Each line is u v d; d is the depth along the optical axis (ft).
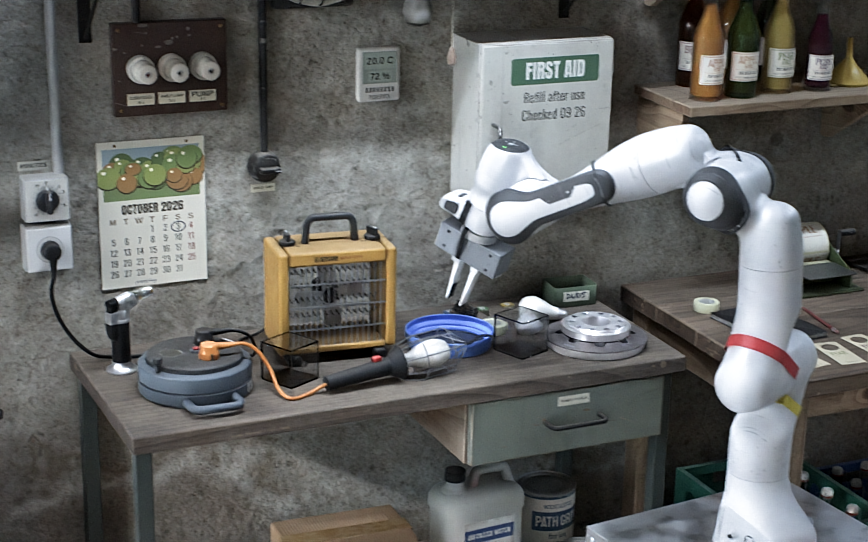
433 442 13.097
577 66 12.096
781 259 10.111
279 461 12.573
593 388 11.751
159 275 11.705
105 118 11.222
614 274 13.332
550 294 12.805
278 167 11.678
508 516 12.613
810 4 13.335
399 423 12.914
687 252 13.567
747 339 10.222
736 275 13.643
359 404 10.975
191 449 12.235
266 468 12.544
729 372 10.184
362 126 12.026
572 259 13.123
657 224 13.360
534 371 11.602
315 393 11.109
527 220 10.599
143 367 10.874
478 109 11.916
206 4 11.275
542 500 12.999
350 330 11.842
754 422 10.555
